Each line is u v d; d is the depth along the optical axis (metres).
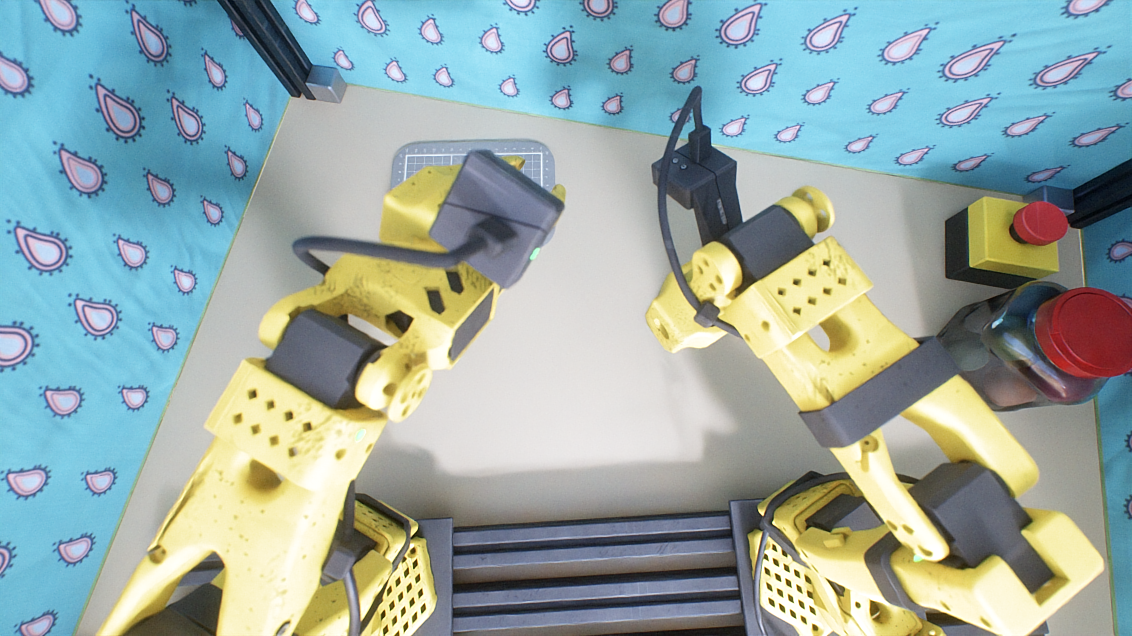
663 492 0.461
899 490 0.196
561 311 0.507
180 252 0.464
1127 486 0.442
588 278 0.516
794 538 0.330
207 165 0.476
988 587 0.182
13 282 0.336
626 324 0.503
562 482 0.463
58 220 0.357
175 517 0.187
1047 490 0.462
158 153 0.424
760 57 0.434
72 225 0.367
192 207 0.468
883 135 0.495
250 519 0.182
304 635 0.239
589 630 0.431
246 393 0.180
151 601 0.190
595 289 0.513
